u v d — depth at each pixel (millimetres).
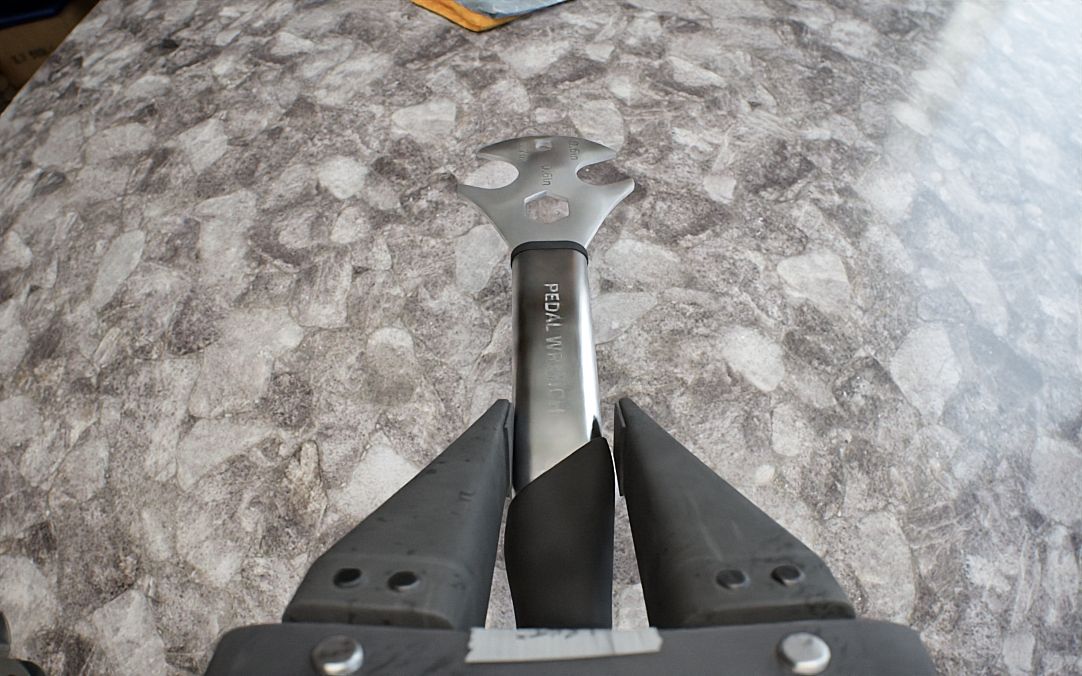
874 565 237
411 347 290
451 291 305
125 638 219
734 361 286
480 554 101
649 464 124
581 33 414
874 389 278
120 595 228
